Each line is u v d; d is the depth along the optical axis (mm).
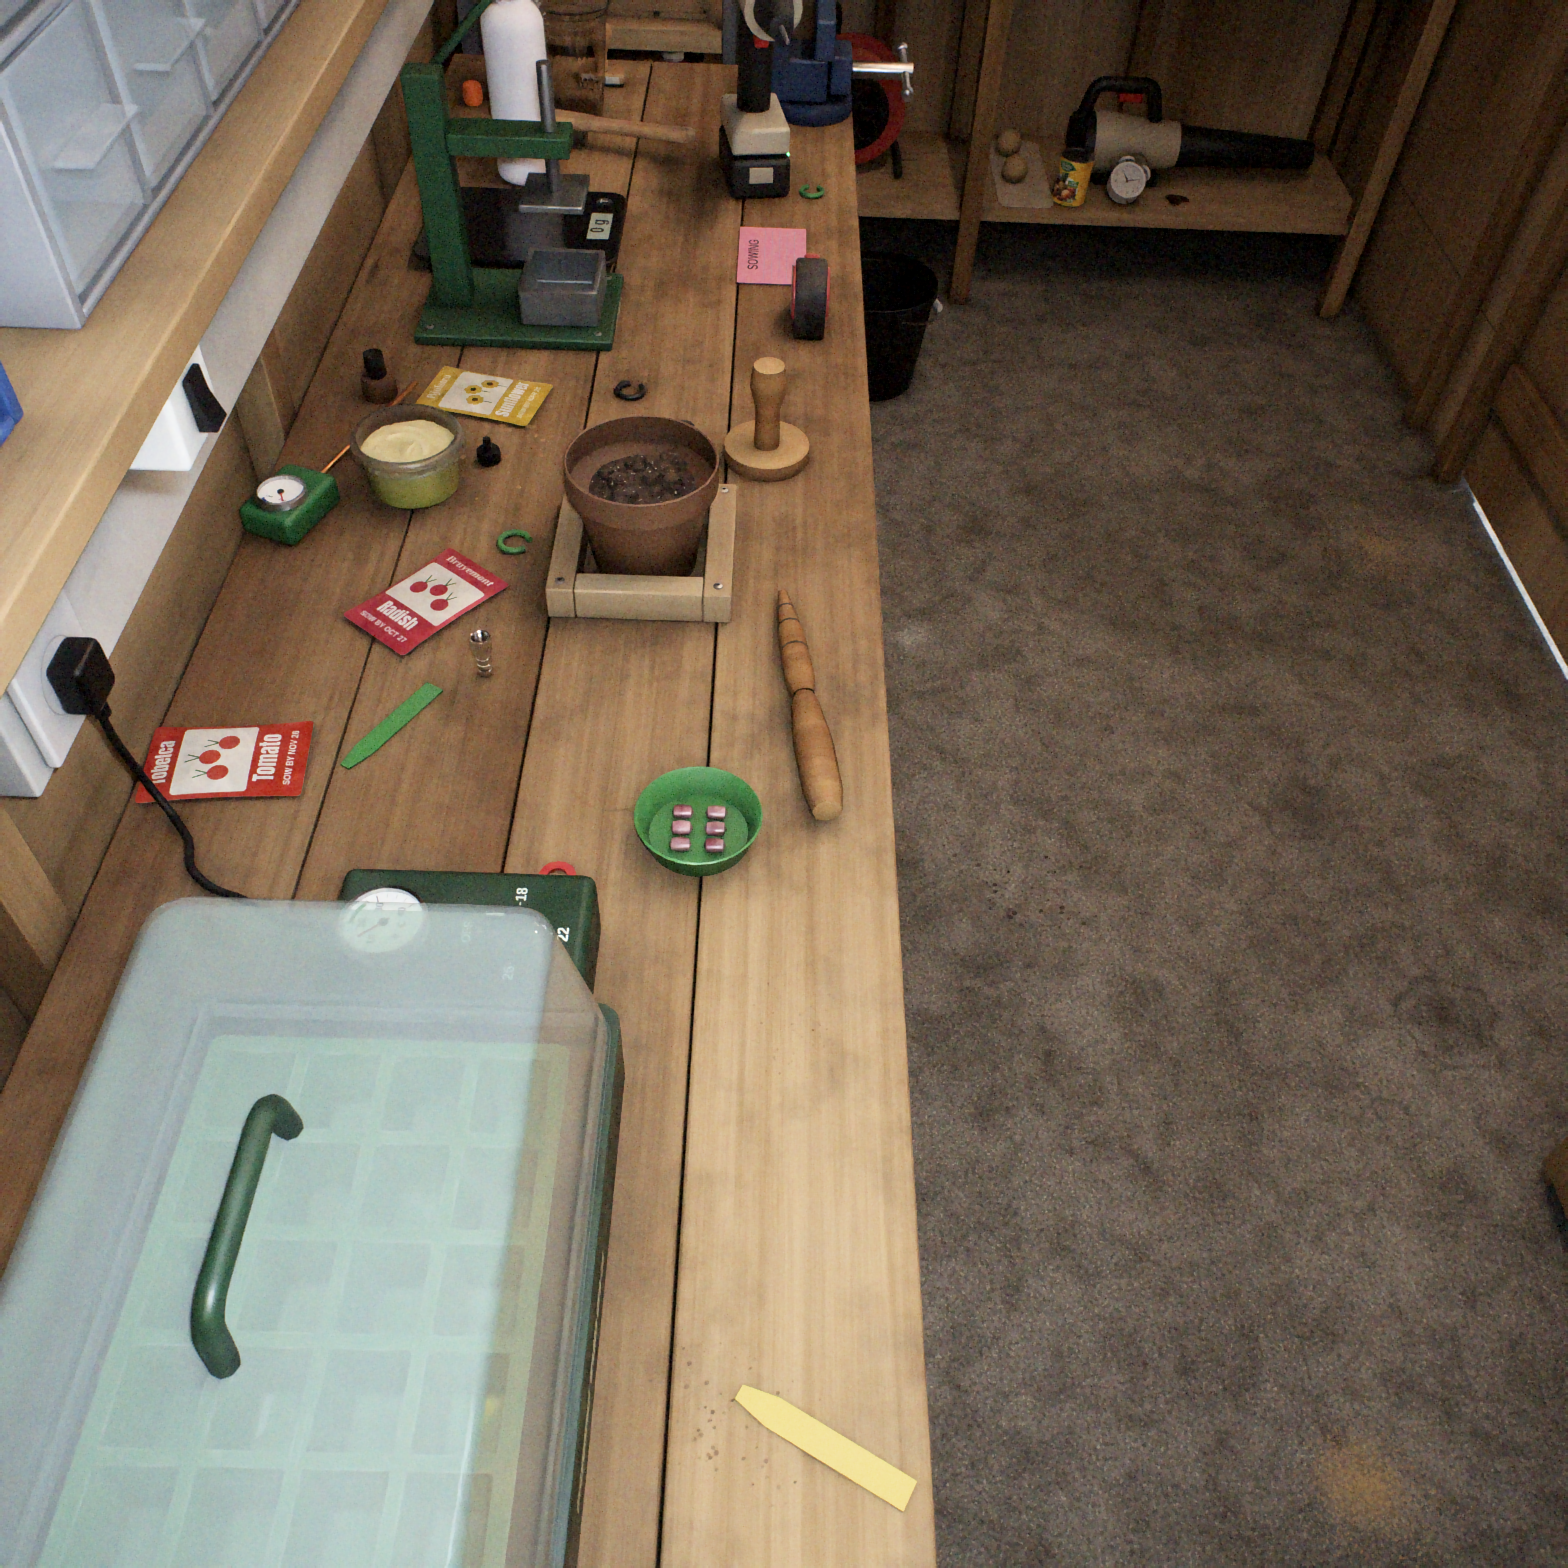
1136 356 3094
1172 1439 1548
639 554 1084
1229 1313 1646
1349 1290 1670
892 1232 768
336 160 1371
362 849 938
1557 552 2437
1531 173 2517
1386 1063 1885
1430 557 2640
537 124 1279
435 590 1109
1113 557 2607
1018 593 2527
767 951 893
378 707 1029
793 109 1729
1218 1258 1691
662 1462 687
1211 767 2248
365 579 1126
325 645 1072
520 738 1012
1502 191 2581
